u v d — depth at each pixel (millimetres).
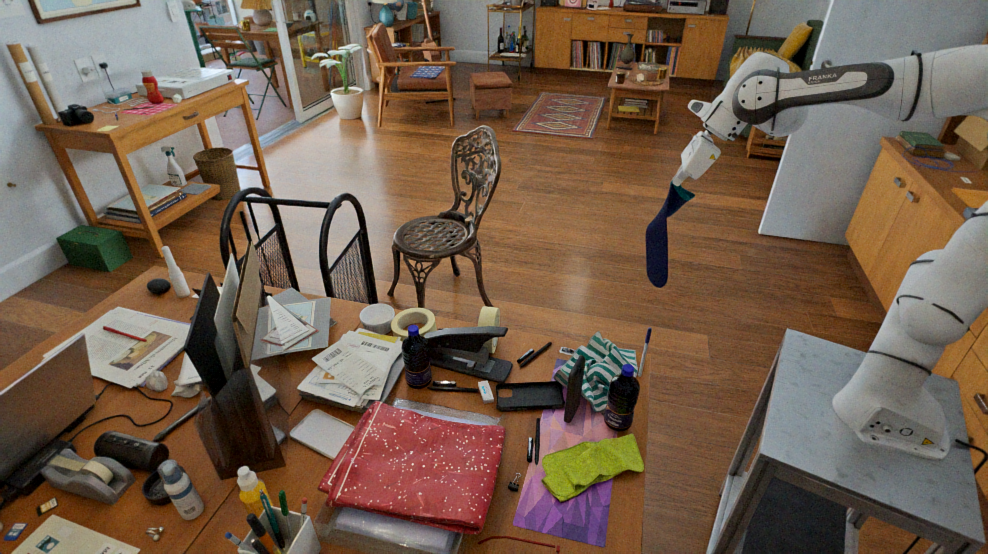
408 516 900
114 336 1336
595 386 1204
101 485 949
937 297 887
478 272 2497
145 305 1470
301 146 4556
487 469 948
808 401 1193
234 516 951
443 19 7053
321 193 3777
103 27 3004
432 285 2837
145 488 974
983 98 801
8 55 2563
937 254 999
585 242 3224
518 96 5875
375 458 973
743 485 1176
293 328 1326
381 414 1040
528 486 1007
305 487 1002
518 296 2759
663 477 1865
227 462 1005
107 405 1165
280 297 1449
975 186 2206
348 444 995
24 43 2623
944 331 881
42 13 2670
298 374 1252
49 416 1016
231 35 4786
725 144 4661
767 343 2462
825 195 3074
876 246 2648
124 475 982
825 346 1348
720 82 6474
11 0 2530
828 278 2915
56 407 1023
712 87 6272
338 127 4974
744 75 1076
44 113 2684
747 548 1400
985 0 2397
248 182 3931
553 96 5868
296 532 889
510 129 4947
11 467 980
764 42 5778
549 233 3313
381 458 973
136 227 3005
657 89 4615
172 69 3502
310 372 1258
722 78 6546
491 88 5033
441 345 1255
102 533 920
